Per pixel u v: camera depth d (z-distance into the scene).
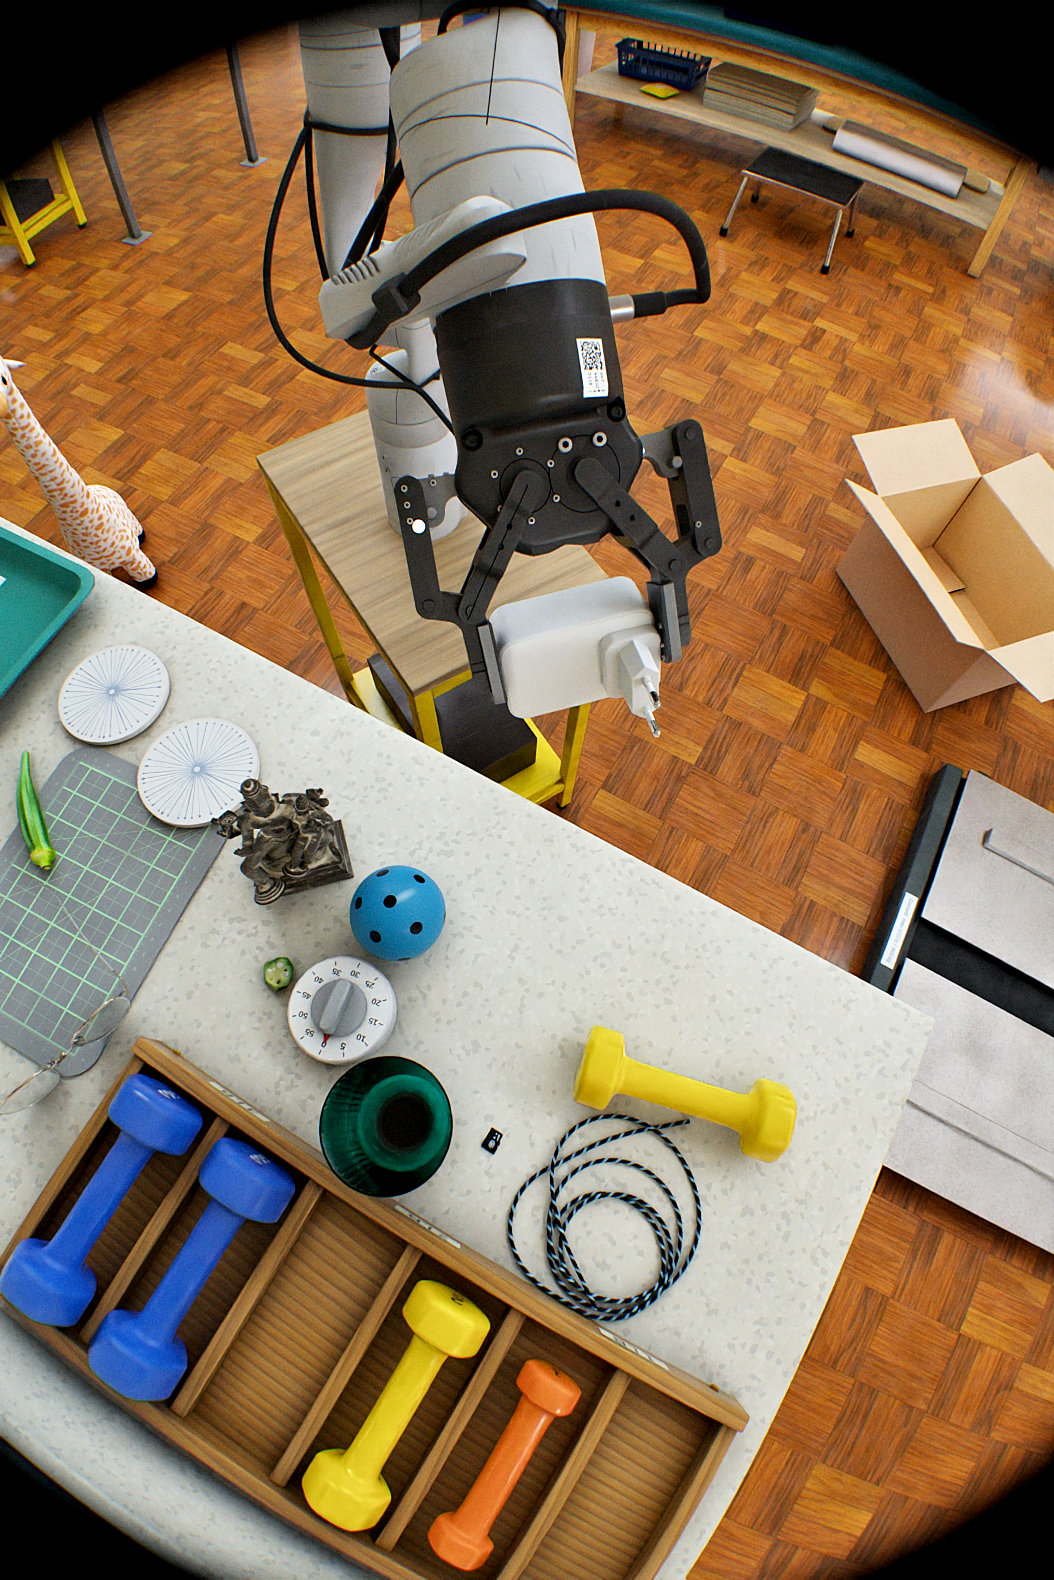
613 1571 0.391
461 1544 0.369
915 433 1.580
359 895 0.506
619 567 1.754
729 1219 0.486
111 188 2.480
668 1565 0.398
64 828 0.574
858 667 1.668
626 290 2.198
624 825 1.499
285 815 0.493
